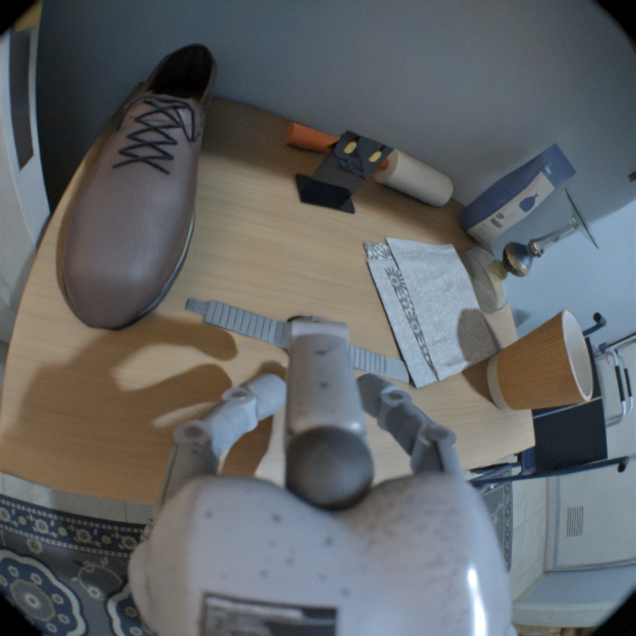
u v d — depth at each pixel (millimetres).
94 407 149
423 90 315
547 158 303
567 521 1522
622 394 1065
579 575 1135
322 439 57
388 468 228
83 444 137
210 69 226
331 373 79
